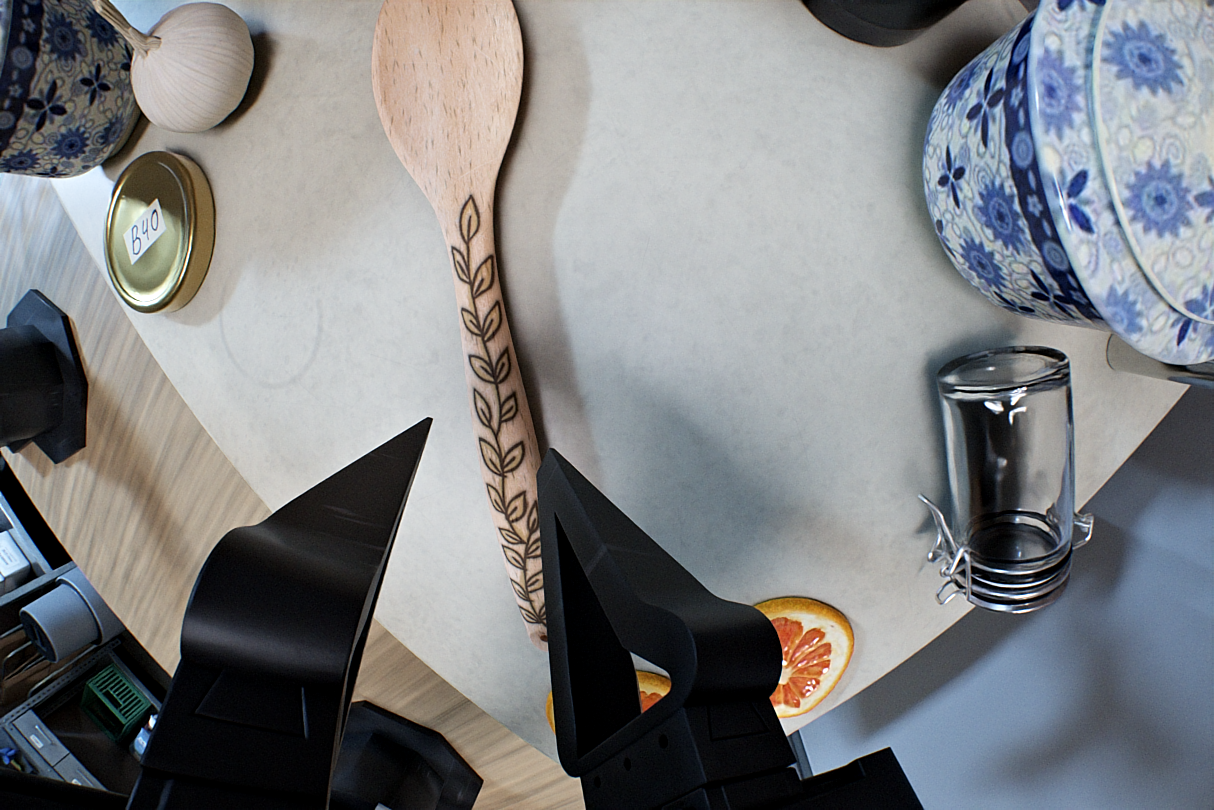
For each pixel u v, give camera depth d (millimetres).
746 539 177
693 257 159
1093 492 156
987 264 111
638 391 170
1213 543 204
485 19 139
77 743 1377
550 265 165
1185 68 51
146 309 174
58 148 133
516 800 405
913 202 145
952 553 150
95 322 347
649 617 73
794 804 52
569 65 149
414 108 149
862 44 134
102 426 372
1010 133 80
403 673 378
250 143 166
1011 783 216
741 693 64
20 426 319
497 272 159
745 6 137
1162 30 51
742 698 65
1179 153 55
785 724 196
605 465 177
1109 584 259
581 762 77
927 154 121
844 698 190
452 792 402
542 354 171
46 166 136
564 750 84
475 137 149
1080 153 65
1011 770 224
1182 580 210
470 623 200
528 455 165
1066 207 69
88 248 188
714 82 145
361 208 167
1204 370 99
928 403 159
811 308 157
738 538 178
